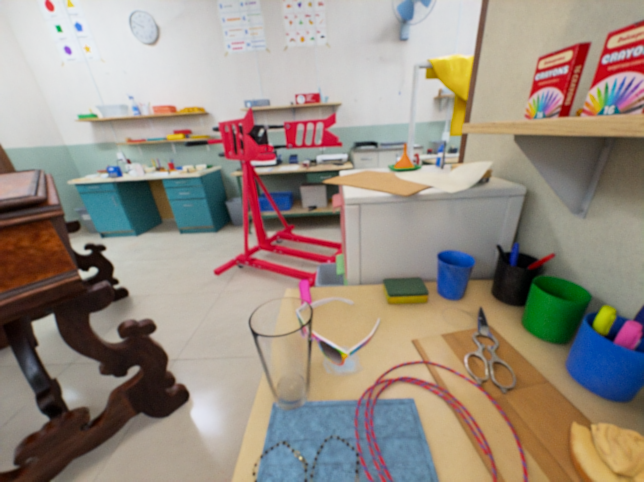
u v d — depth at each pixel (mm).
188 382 1190
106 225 2990
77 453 833
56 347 1449
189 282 2020
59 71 2816
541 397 348
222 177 3272
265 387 391
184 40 2691
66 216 3101
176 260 2403
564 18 464
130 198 3000
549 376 380
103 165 3245
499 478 272
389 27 2635
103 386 1197
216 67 2792
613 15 384
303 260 2253
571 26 451
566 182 430
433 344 442
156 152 3174
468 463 289
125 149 3161
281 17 2605
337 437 314
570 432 290
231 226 3216
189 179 2755
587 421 317
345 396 370
